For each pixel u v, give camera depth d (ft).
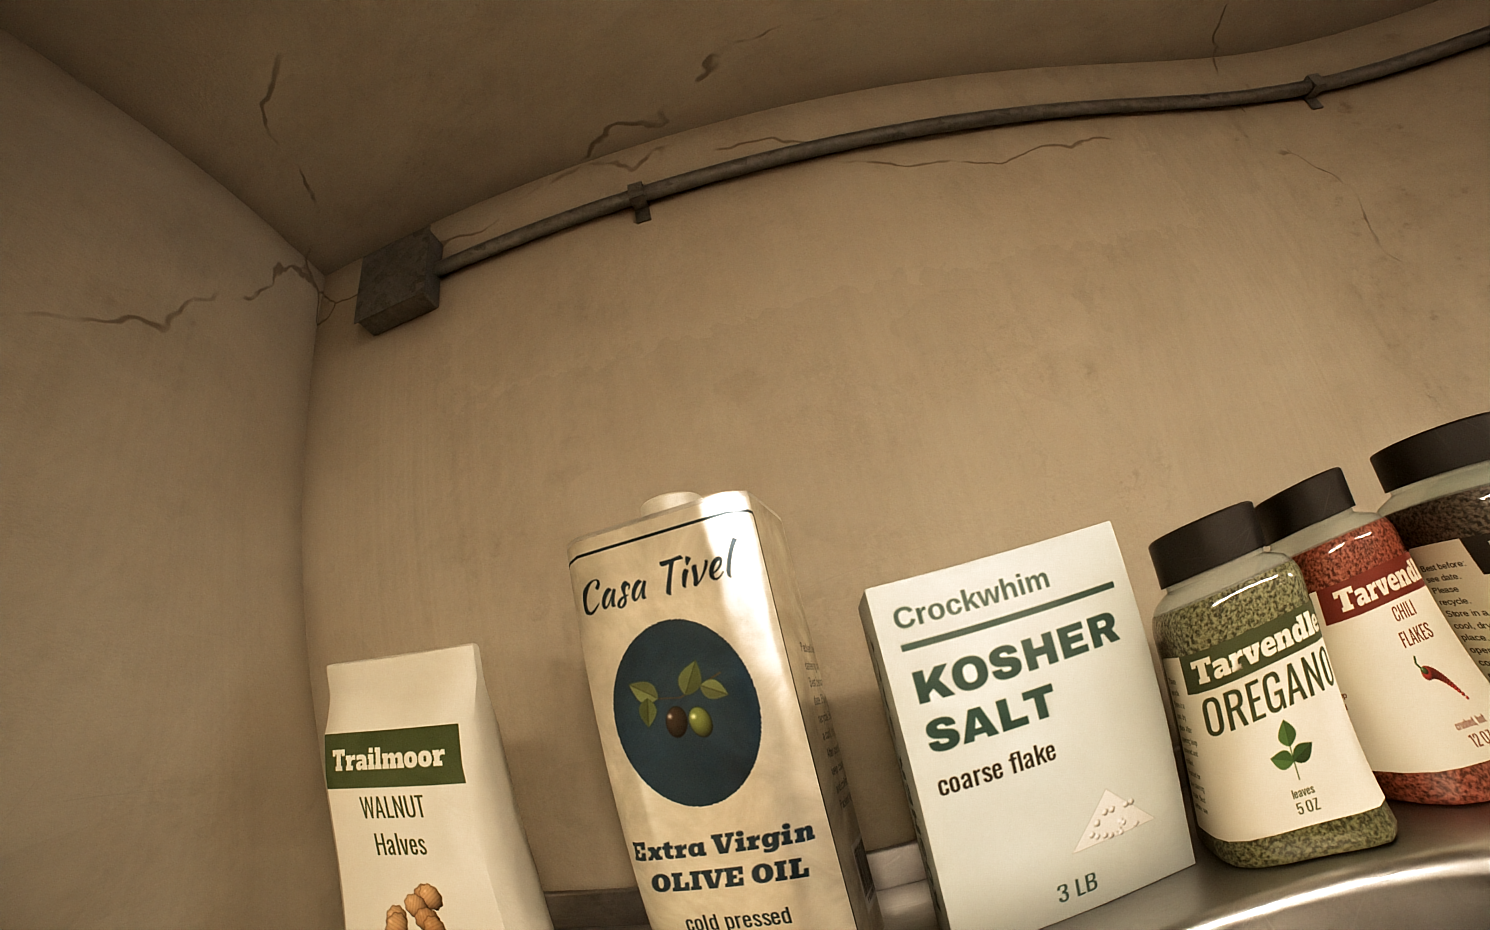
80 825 1.105
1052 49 2.230
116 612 1.240
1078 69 2.312
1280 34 2.214
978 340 1.949
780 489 1.875
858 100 2.340
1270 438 1.728
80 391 1.281
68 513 1.202
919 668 1.099
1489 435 0.944
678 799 1.078
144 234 1.516
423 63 1.719
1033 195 2.103
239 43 1.462
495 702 1.770
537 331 2.156
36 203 1.306
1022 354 1.918
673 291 2.134
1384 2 2.183
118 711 1.196
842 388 1.950
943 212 2.115
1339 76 2.096
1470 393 1.668
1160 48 2.232
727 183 2.263
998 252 2.041
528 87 1.976
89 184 1.416
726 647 1.138
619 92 2.124
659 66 2.058
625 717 1.146
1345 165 2.025
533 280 2.233
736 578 1.170
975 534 1.768
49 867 1.062
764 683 1.105
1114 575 1.127
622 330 2.110
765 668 1.116
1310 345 1.803
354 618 1.908
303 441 2.161
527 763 1.702
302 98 1.656
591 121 2.217
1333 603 0.967
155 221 1.555
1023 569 1.144
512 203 2.386
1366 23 2.254
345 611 1.920
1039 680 1.073
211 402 1.670
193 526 1.507
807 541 1.819
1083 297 1.956
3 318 1.195
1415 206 1.925
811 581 1.783
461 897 1.006
